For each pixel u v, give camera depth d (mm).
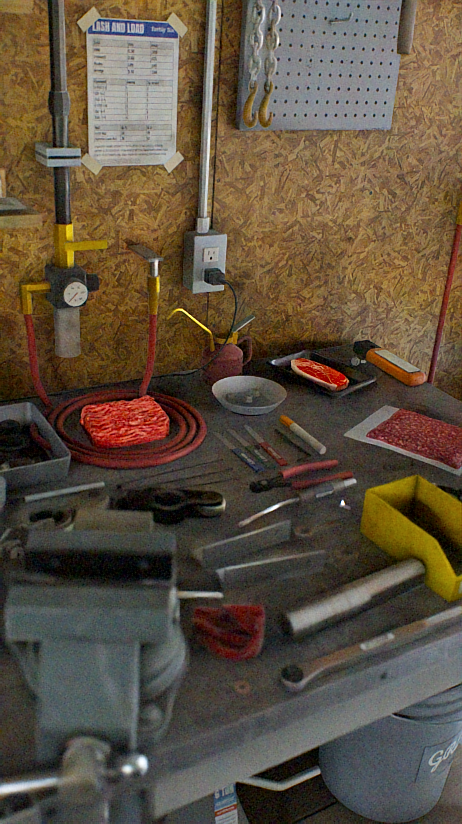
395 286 1950
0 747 830
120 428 1407
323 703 945
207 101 1493
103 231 1521
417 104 1756
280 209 1695
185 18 1429
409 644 1006
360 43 1602
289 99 1576
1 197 1294
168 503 1251
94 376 1643
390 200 1831
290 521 1179
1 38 1297
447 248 1983
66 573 817
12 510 1220
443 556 1076
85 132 1426
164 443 1440
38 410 1428
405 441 1465
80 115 1410
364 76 1639
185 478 1325
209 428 1503
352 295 1894
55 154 1350
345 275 1858
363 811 1568
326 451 1450
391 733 1448
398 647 1000
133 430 1415
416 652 999
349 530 1226
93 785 699
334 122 1649
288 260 1761
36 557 806
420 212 1891
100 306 1583
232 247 1676
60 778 702
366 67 1632
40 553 805
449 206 1928
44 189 1433
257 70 1467
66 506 1183
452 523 1195
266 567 1090
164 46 1428
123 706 736
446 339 2120
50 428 1372
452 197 1921
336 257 1823
